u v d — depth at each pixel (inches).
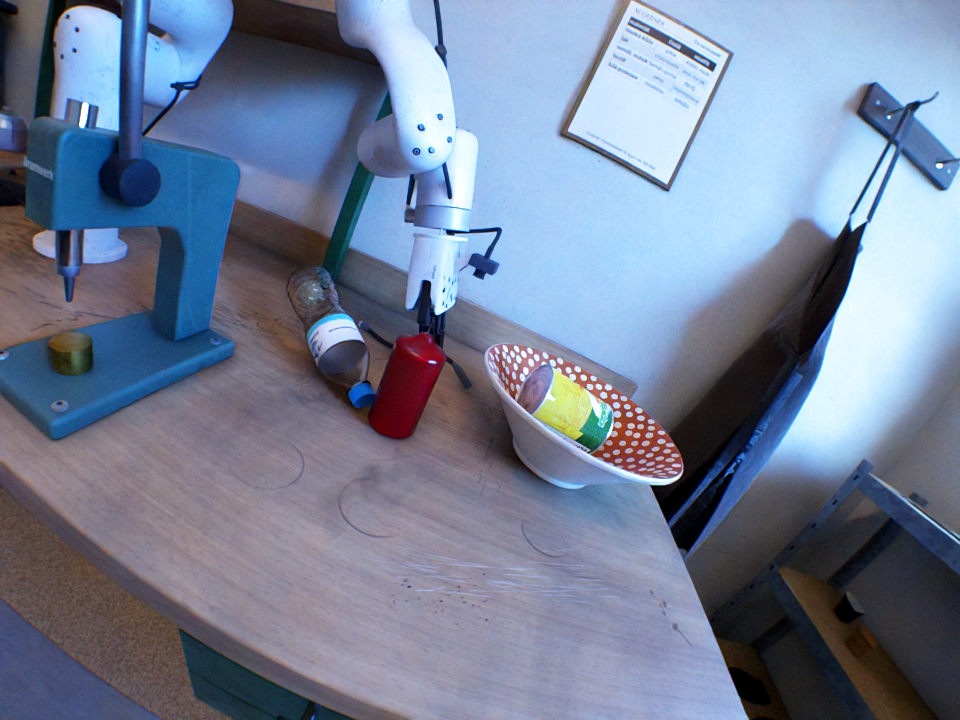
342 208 24.92
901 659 18.82
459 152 16.17
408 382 13.22
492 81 22.73
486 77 22.67
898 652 19.30
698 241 24.42
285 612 6.66
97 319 11.16
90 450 7.12
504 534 12.09
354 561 8.73
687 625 10.79
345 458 12.11
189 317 11.94
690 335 26.72
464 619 8.48
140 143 6.47
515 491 14.62
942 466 22.60
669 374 27.94
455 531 11.32
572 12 20.27
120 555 5.67
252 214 26.99
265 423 11.64
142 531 6.38
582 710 7.00
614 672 8.29
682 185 23.32
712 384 27.69
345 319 15.74
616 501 17.02
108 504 6.37
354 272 27.57
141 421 8.82
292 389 14.03
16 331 8.38
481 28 21.44
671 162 22.68
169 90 14.06
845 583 26.67
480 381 23.26
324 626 6.81
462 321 27.76
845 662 17.69
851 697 15.50
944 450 22.92
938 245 20.56
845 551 28.53
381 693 5.99
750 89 20.11
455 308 27.51
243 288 19.87
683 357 27.35
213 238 11.44
